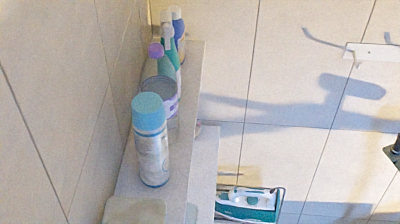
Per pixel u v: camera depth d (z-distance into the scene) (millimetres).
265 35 1314
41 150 570
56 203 637
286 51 1352
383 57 1334
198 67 1246
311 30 1287
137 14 1110
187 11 1275
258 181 1877
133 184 993
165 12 996
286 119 1577
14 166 498
